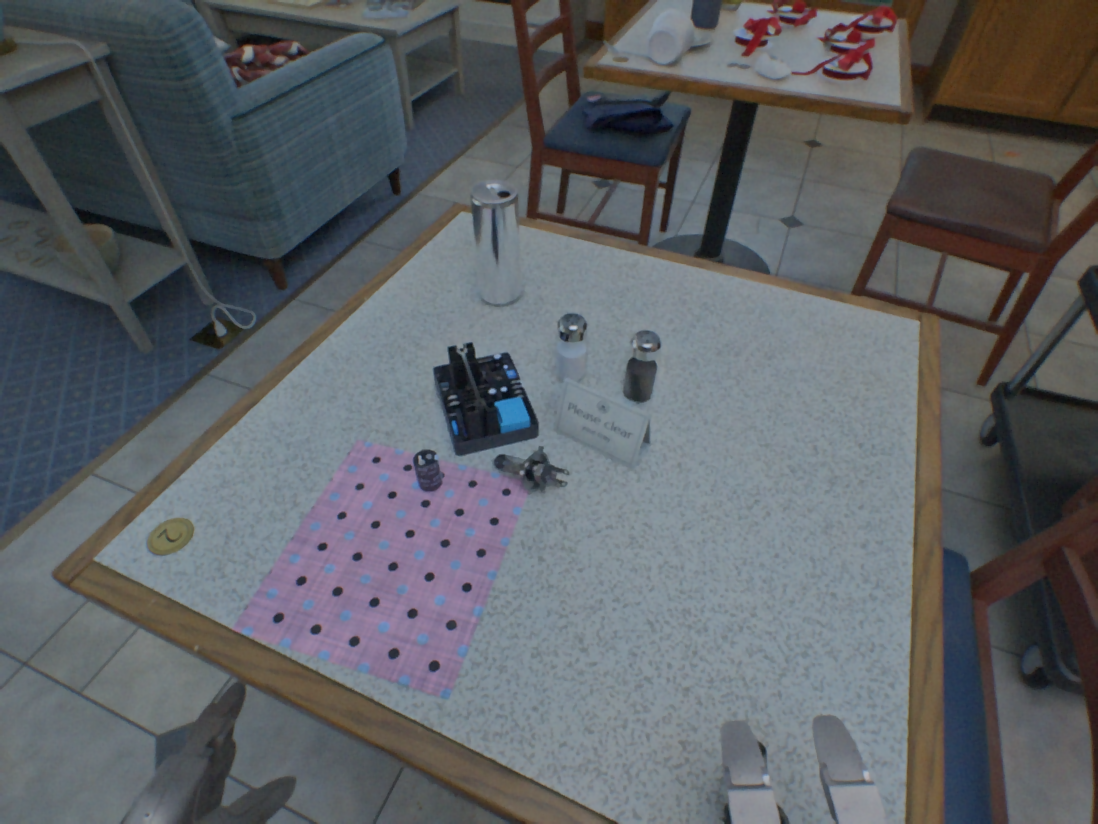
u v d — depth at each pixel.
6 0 1.560
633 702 0.489
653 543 0.588
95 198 2.096
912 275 2.200
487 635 0.525
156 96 1.585
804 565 0.574
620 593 0.553
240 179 1.773
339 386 0.729
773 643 0.523
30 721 1.165
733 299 0.854
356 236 2.339
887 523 0.606
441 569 0.566
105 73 1.524
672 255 0.927
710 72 1.475
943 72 3.029
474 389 0.642
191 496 0.620
